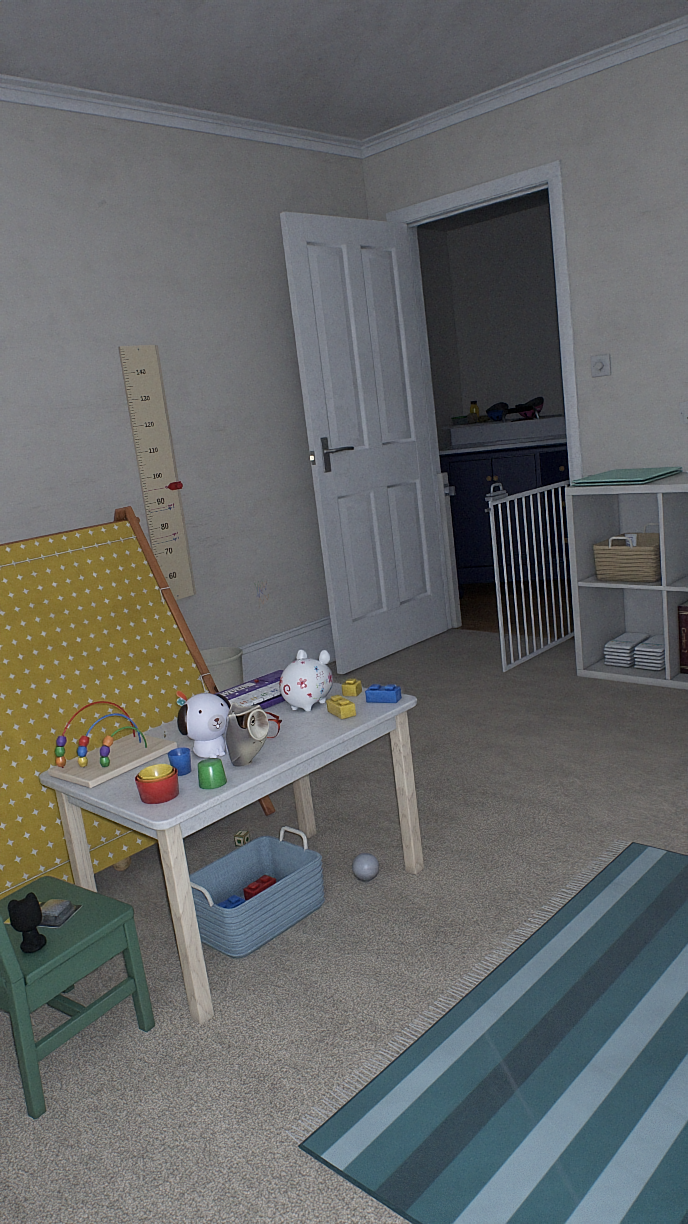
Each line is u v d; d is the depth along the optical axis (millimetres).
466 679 3782
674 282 3406
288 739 2007
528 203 6011
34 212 3091
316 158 4042
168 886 1735
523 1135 1408
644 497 3670
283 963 1957
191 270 3587
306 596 4170
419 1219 1280
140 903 2282
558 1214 1259
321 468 3859
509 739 3071
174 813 1689
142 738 2082
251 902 1984
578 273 3661
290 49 3007
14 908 1602
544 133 3612
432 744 3112
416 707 3511
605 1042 1589
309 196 4026
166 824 1663
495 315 6584
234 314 3760
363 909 2133
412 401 4272
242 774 1838
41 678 2449
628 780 2642
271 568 4002
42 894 1829
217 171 3647
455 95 3673
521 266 6346
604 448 3769
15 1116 1585
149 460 3486
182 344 3580
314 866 2127
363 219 3952
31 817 2272
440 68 3347
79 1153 1484
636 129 3361
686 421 3473
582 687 3503
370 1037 1689
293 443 4051
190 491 3655
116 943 1714
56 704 2444
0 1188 1427
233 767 1882
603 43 3269
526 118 3648
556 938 1915
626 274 3526
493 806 2586
